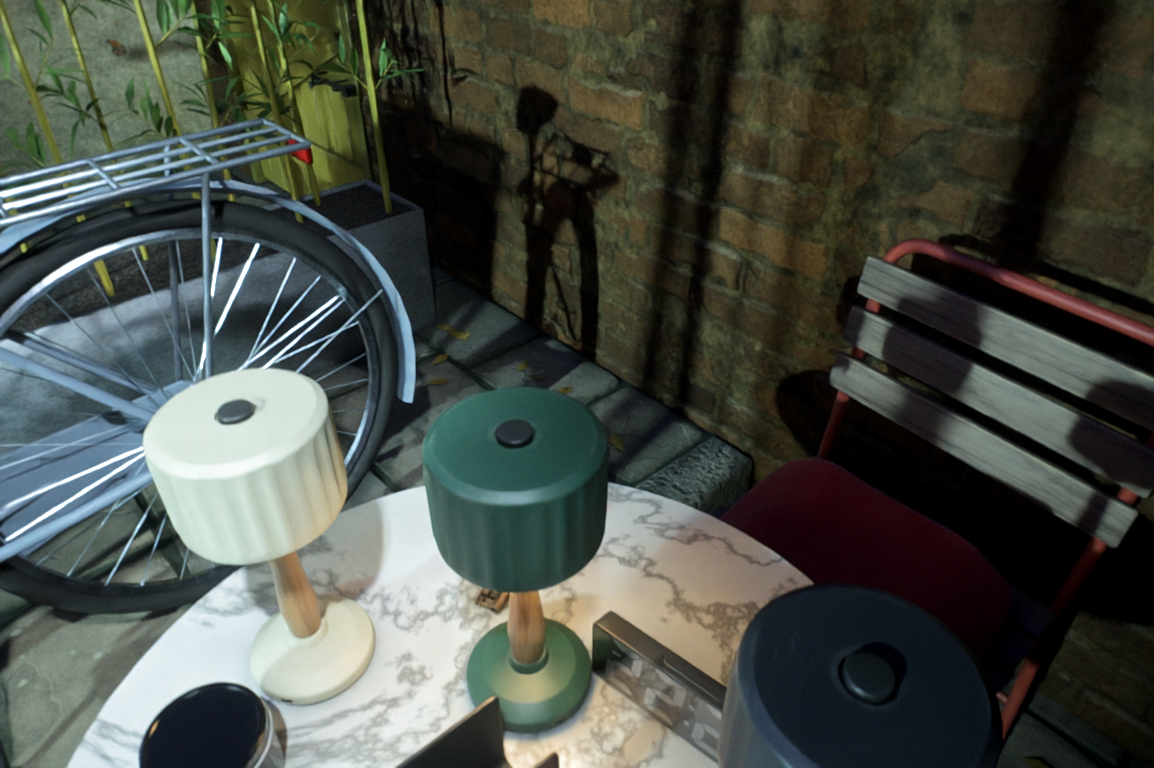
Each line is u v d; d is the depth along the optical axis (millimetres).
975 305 929
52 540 1433
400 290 1966
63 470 1084
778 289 1423
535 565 410
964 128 1061
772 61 1253
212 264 1673
